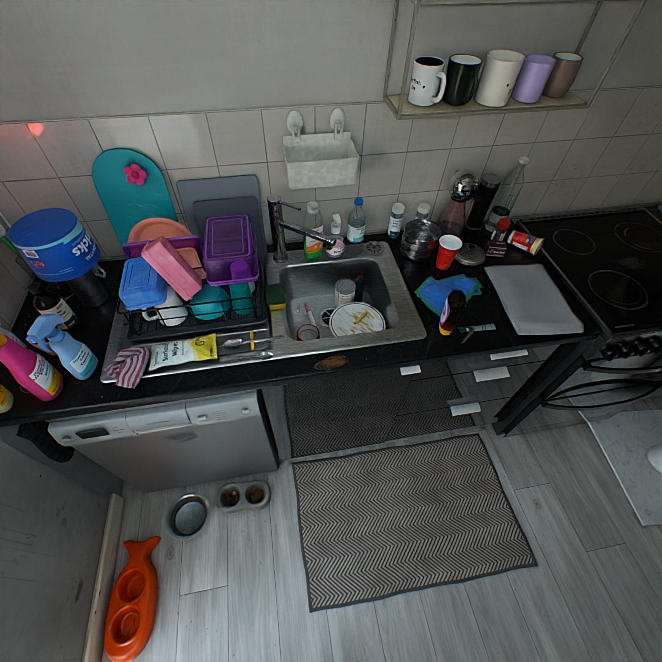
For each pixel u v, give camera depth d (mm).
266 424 1332
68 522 1275
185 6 840
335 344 1114
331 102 1056
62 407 976
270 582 1491
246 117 1040
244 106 1024
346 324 1294
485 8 944
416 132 1162
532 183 1400
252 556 1546
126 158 1057
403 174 1272
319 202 1301
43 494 1171
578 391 1470
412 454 1817
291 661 1346
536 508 1679
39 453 1191
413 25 822
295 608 1441
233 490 1692
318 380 1124
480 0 807
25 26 820
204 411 1095
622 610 1454
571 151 1318
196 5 842
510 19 973
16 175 1054
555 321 1149
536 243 1339
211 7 850
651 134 1322
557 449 1851
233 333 1140
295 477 1740
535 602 1465
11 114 944
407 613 1437
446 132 1180
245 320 1167
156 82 944
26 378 900
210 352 1061
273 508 1661
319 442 1548
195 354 1046
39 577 1108
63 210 1025
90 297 1159
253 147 1110
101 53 880
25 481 1102
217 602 1448
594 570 1535
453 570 1522
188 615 1422
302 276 1373
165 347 1064
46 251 955
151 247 1008
